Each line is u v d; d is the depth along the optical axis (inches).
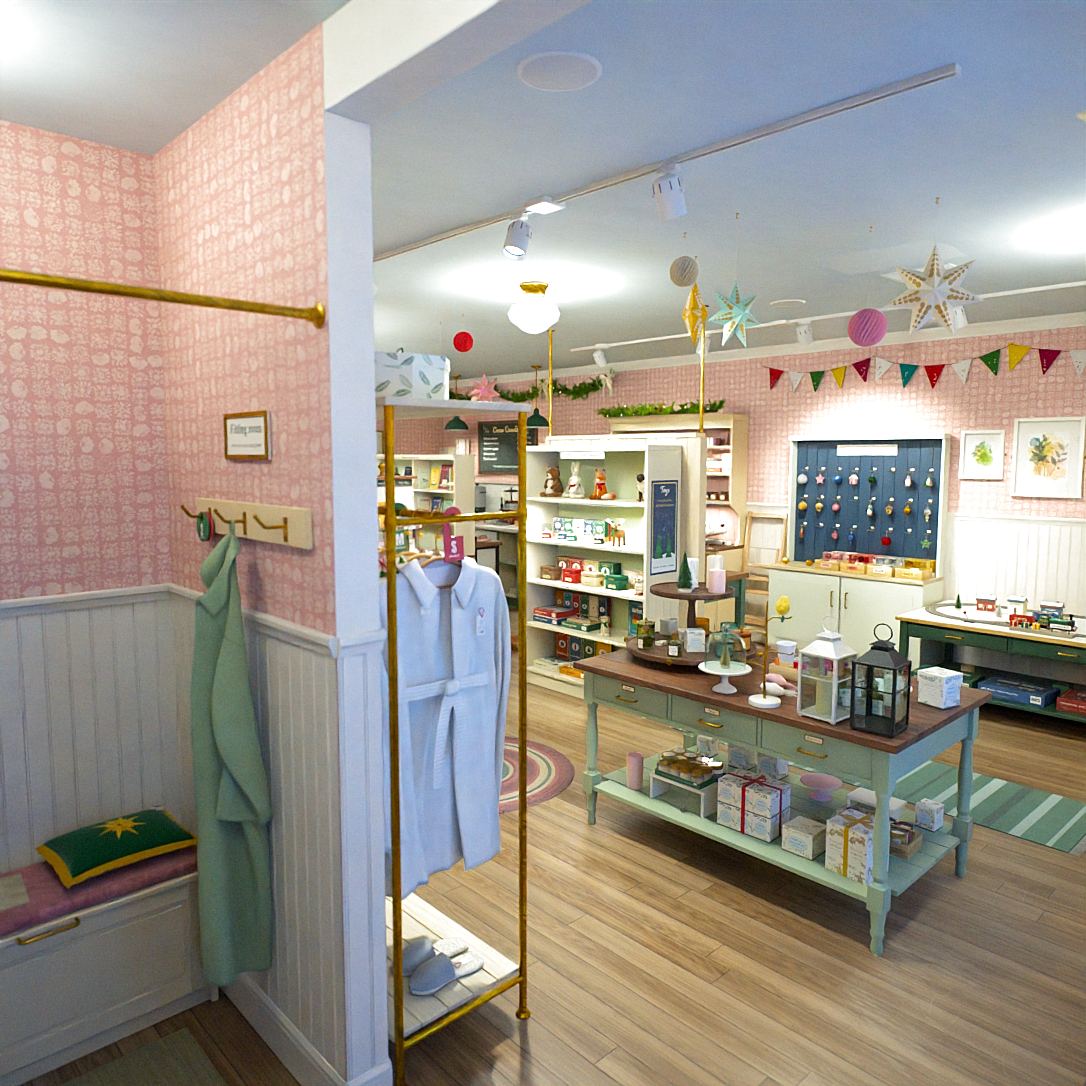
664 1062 91.66
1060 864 136.14
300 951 87.18
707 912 121.73
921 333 247.27
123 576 105.22
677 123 93.62
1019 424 230.44
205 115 91.32
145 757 108.58
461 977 97.18
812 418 276.85
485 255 155.70
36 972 87.94
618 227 136.44
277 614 86.17
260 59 78.57
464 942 103.41
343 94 69.95
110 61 79.01
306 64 74.21
